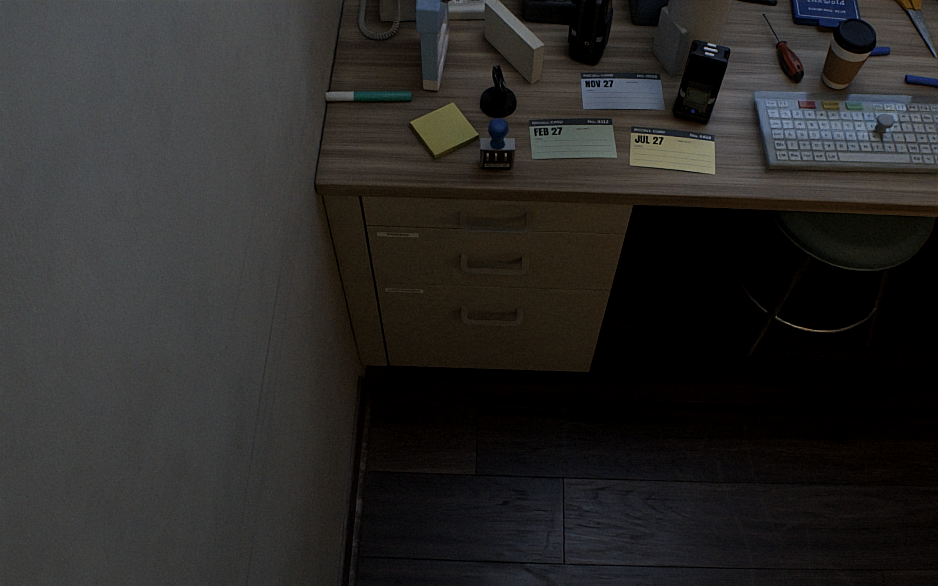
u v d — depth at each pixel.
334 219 1.477
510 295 1.667
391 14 1.500
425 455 1.936
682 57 1.427
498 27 1.439
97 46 0.585
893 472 1.920
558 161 1.370
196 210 0.809
